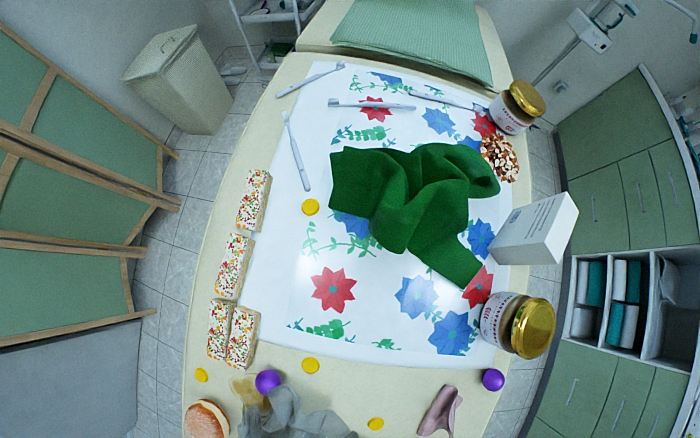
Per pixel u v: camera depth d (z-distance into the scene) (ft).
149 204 2.616
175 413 2.721
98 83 1.454
